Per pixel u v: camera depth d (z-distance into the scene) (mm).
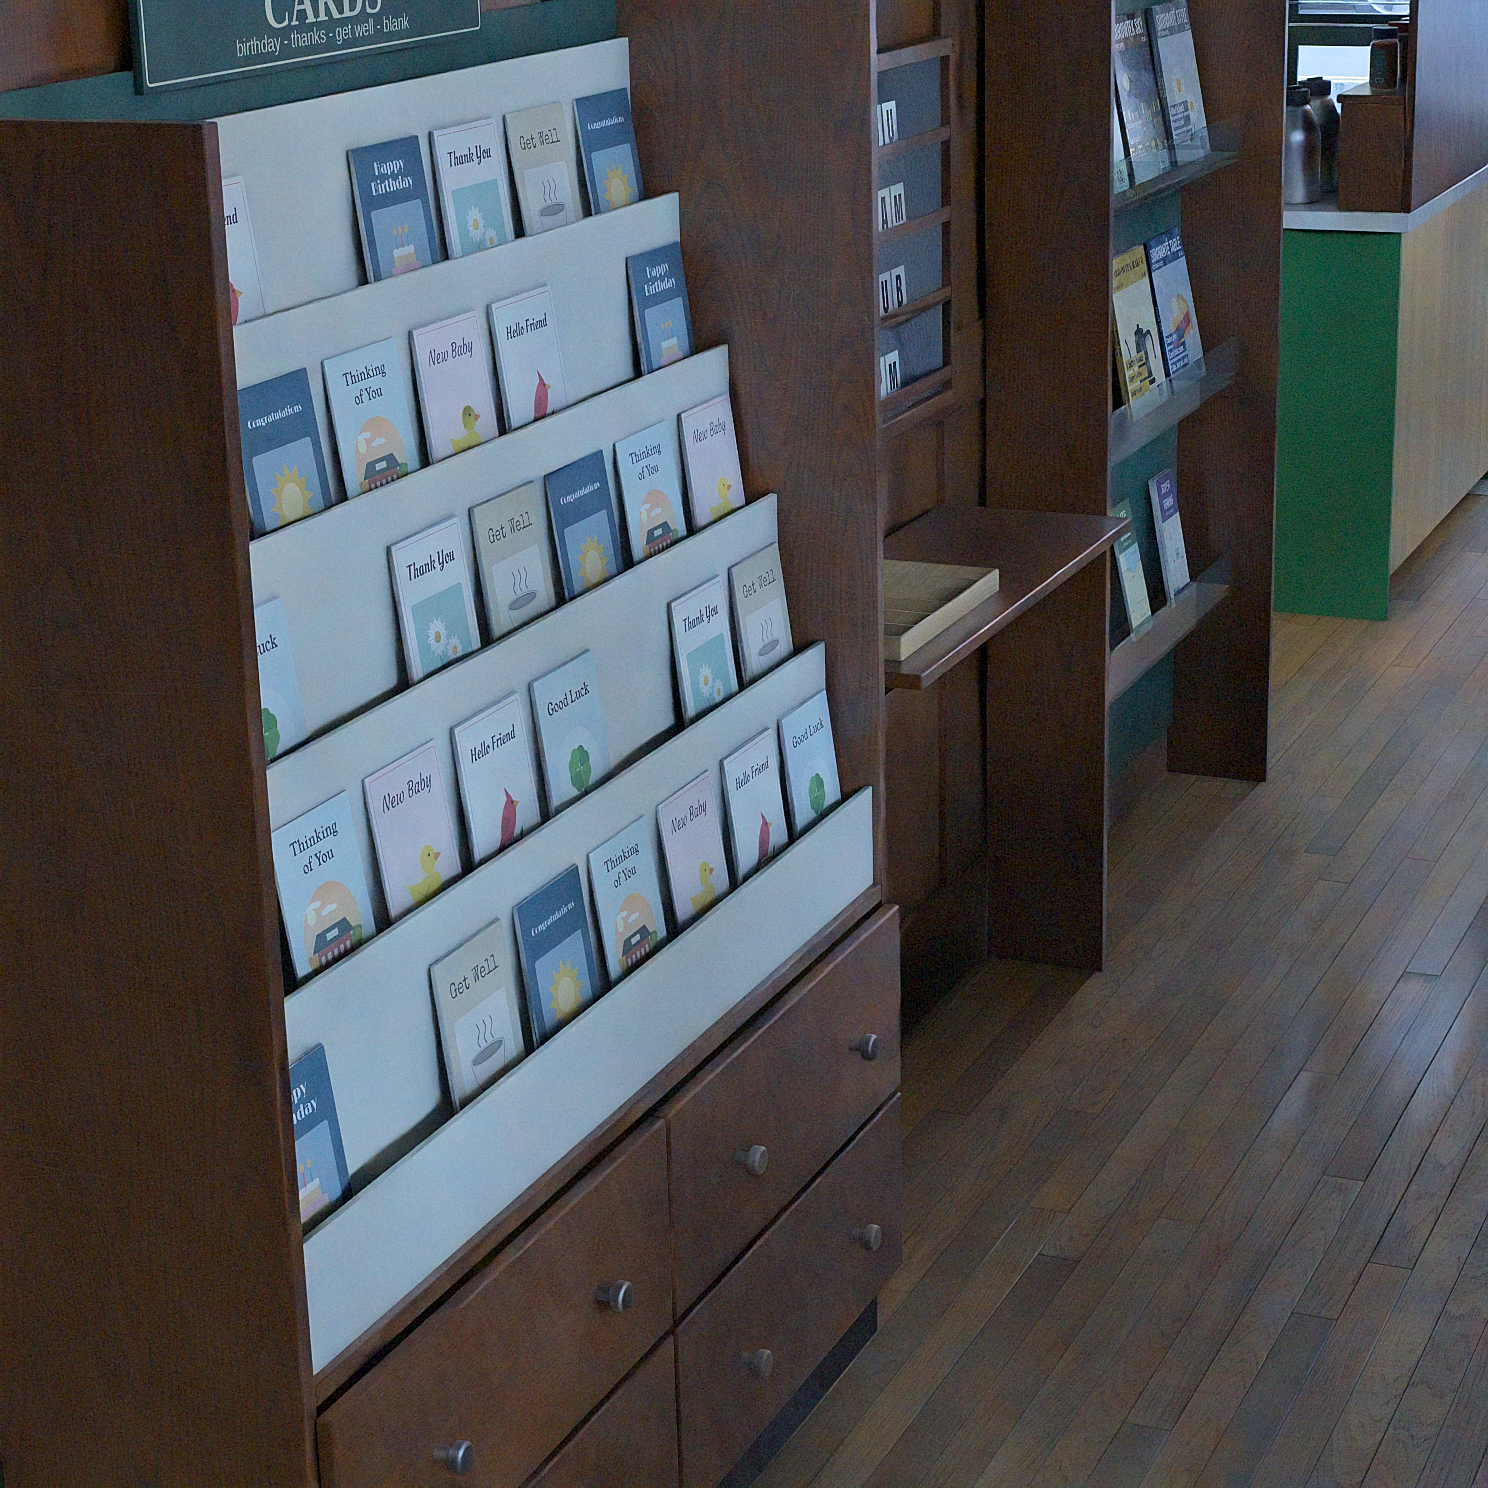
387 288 2883
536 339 3141
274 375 2720
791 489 3492
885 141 4160
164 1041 2432
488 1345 2734
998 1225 4065
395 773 2756
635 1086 3040
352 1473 2529
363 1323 2583
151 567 2304
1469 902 5160
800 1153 3387
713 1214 3178
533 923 2902
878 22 4196
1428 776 5803
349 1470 2524
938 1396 3643
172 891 2385
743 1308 3279
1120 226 5212
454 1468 2642
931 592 3991
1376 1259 3942
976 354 4659
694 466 3388
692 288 3470
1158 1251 3981
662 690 3271
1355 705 6249
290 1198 2433
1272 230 5482
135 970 2424
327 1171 2574
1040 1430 3560
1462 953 4942
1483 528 7647
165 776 2355
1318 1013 4722
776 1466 3500
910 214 4291
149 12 2593
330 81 2885
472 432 3019
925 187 4334
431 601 2877
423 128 3024
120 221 2226
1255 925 5085
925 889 4726
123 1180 2493
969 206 4600
